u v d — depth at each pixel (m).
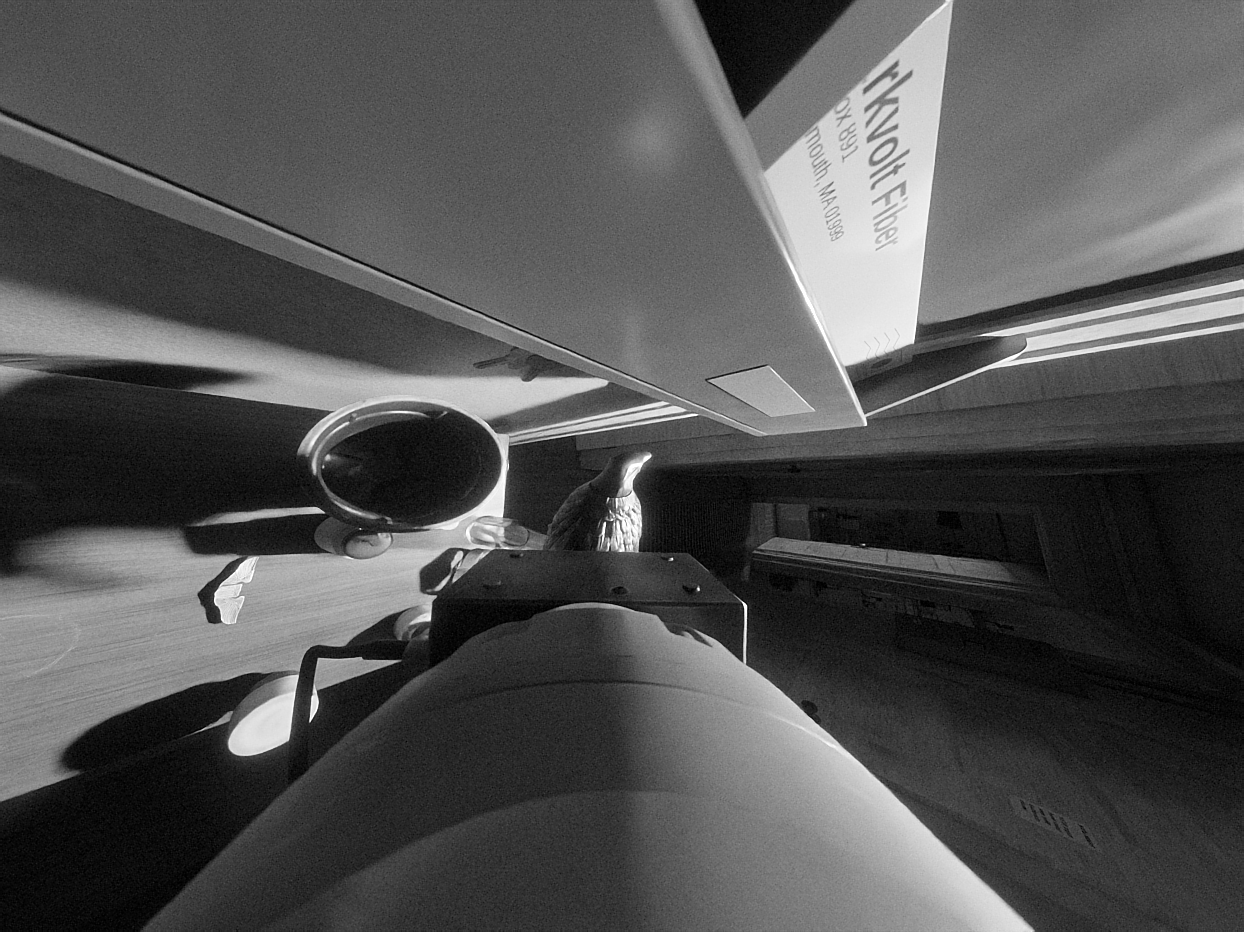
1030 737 1.013
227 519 0.293
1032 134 0.085
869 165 0.087
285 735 0.247
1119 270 0.137
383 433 0.387
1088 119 0.081
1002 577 2.452
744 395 0.161
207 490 0.287
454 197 0.051
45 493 0.232
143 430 0.266
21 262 0.150
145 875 0.653
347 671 0.341
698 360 0.117
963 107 0.079
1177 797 0.819
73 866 0.601
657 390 0.155
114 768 0.643
